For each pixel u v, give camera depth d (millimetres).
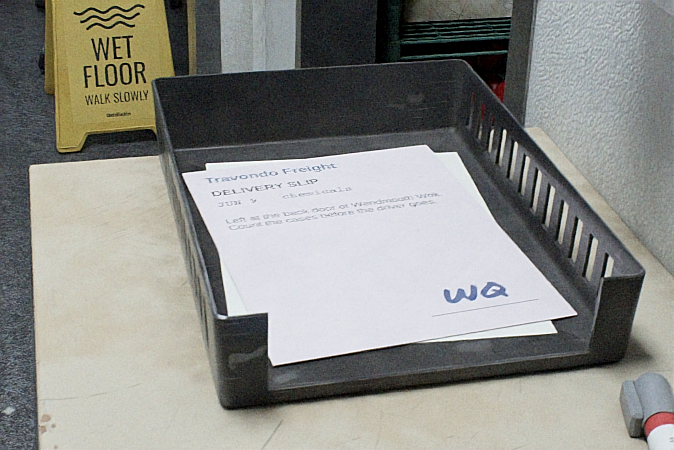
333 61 2057
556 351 755
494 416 704
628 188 903
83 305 793
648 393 693
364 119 1013
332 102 1000
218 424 690
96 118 2711
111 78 2701
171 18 3488
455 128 1031
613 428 697
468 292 808
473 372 728
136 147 2750
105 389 716
